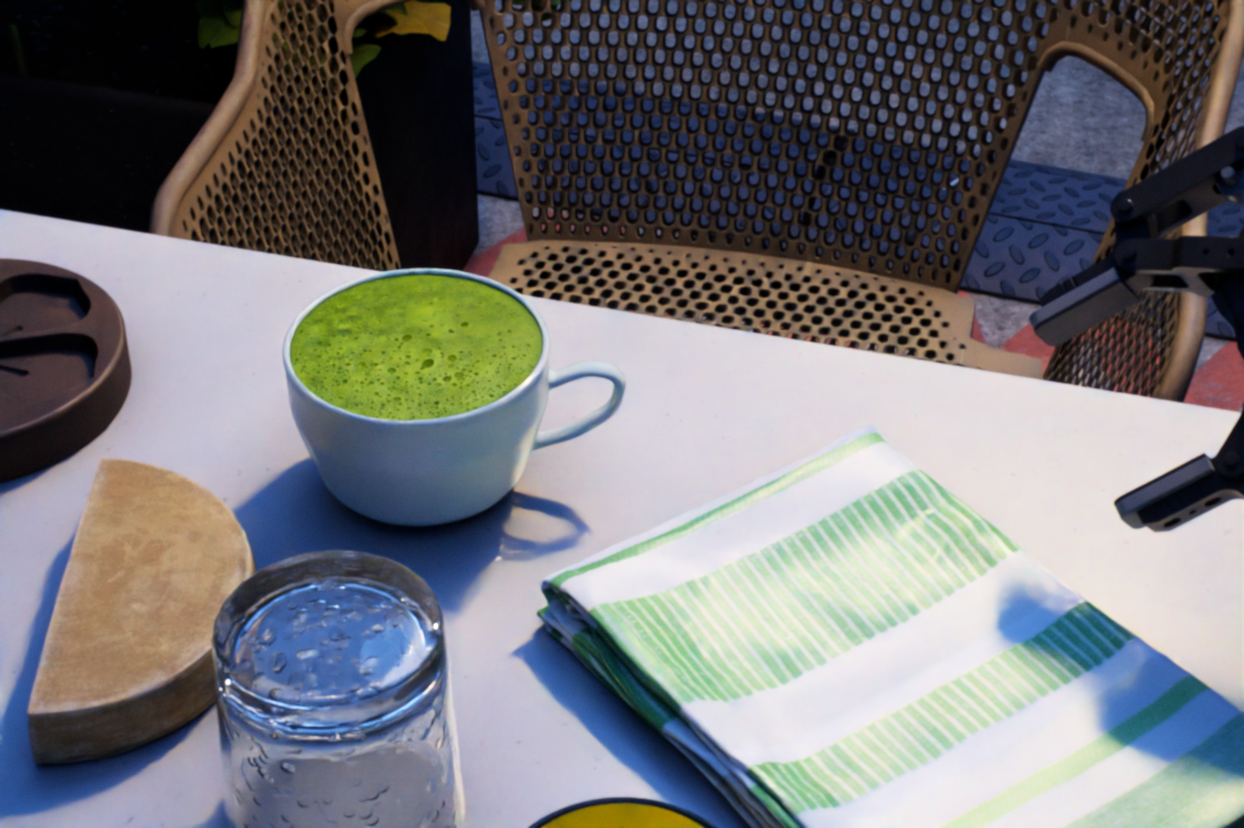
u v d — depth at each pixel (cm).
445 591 85.6
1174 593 85.8
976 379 96.7
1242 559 87.4
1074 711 79.5
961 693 79.8
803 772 76.5
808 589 83.9
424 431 83.1
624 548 84.3
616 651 80.1
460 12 219.2
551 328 99.5
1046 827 74.8
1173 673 80.7
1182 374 114.2
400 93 205.1
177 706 78.7
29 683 81.4
